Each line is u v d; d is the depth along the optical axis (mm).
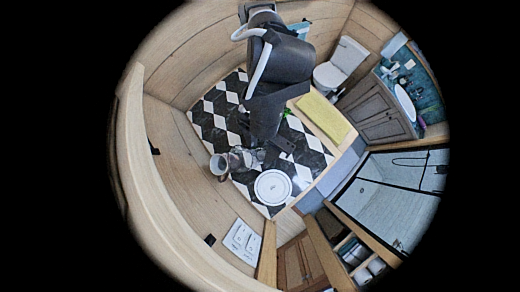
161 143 201
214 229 175
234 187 402
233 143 423
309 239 953
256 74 76
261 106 115
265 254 200
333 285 254
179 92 346
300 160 415
